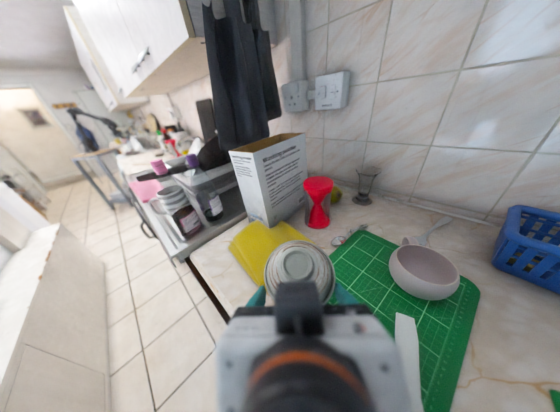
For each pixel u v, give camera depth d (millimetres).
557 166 304
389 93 421
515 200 357
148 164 1216
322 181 417
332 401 60
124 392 872
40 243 1160
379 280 316
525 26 268
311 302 105
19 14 1753
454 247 359
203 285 517
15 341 628
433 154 416
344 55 451
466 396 193
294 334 98
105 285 1453
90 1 812
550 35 258
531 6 258
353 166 575
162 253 1708
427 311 265
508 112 314
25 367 611
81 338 905
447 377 205
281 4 503
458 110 355
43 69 3351
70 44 2542
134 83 929
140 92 1185
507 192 359
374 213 486
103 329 1104
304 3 458
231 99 473
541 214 302
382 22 375
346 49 442
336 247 399
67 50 2724
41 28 2045
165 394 847
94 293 1244
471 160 375
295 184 487
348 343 94
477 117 342
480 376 205
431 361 218
